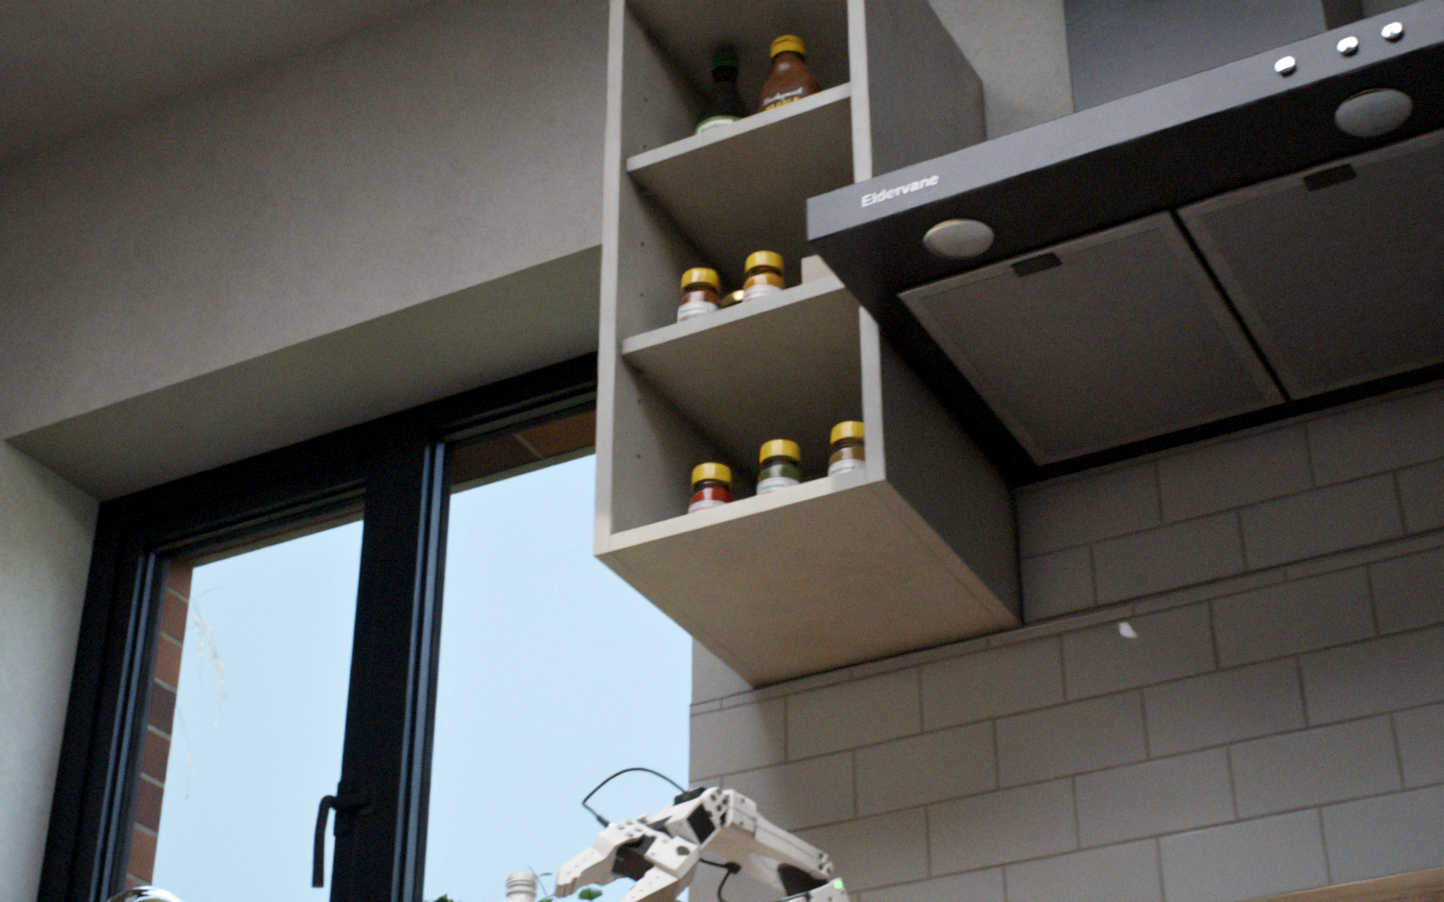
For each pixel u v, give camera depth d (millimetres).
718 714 2416
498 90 3067
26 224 3450
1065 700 2226
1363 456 2192
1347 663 2104
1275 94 1836
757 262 2333
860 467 2159
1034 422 2242
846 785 2301
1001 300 2066
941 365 2168
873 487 2057
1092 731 2197
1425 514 2134
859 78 2286
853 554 2163
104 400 3167
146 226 3304
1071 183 1932
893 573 2195
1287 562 2178
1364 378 2175
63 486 3326
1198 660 2177
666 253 2446
